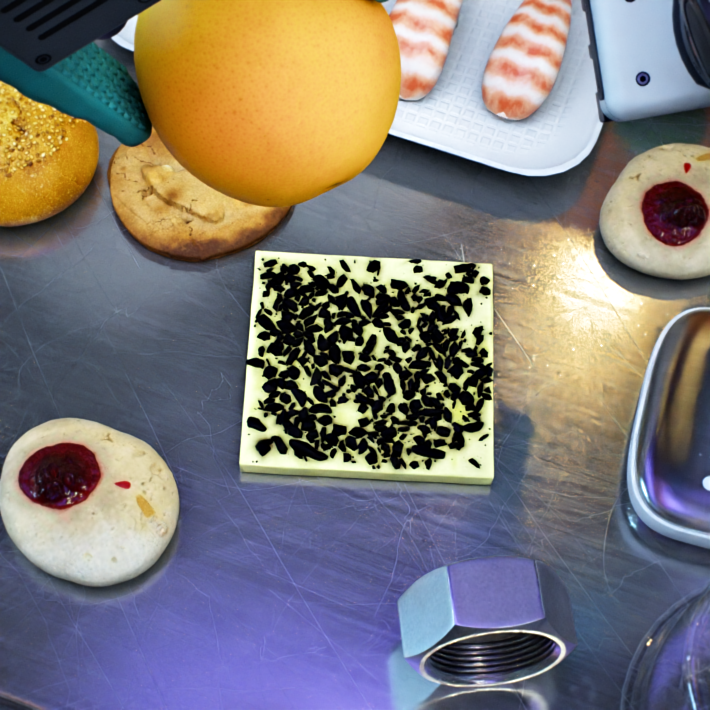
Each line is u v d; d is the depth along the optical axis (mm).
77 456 677
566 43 796
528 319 744
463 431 706
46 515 666
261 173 422
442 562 684
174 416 712
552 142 786
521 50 787
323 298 736
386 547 687
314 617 670
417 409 709
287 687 655
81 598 670
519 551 688
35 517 666
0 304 736
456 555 686
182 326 735
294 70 409
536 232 768
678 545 693
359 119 421
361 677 659
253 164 420
